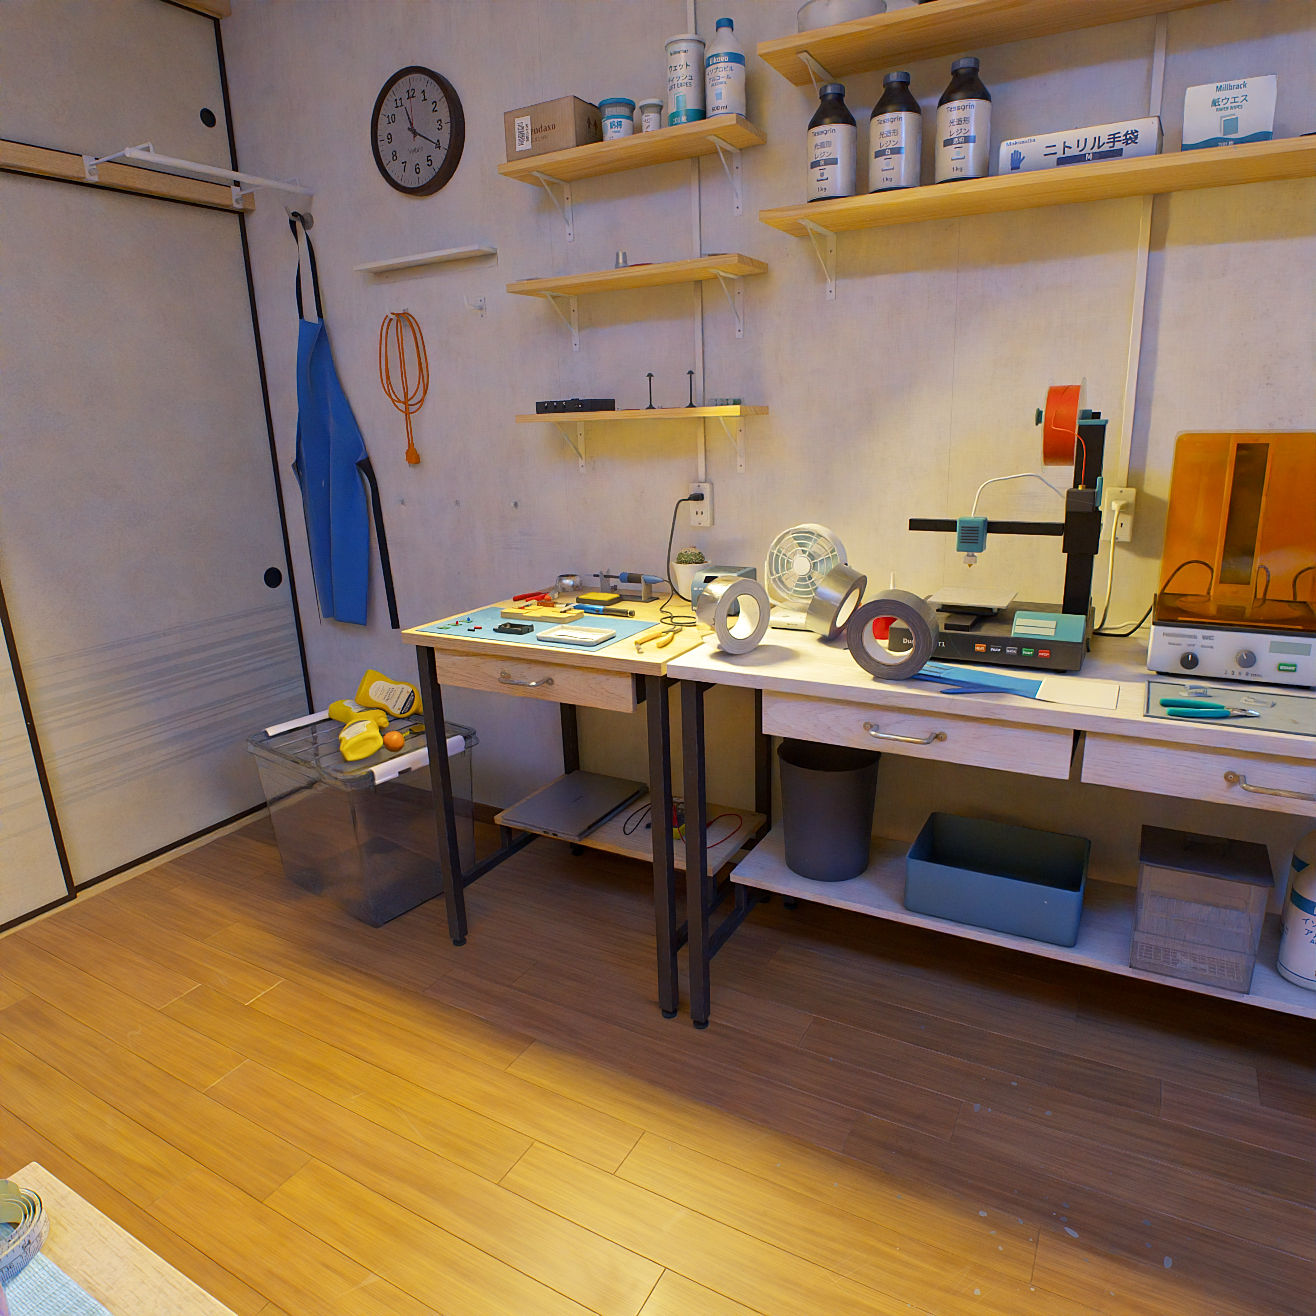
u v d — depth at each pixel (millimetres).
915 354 1676
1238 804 1119
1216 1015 1653
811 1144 1400
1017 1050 1589
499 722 2461
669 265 1706
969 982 1787
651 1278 1184
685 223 1832
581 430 2082
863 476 1786
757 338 1820
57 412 2085
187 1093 1546
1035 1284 1151
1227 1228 1215
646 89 1799
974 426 1657
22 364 2005
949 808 1876
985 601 1463
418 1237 1256
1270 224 1360
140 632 2324
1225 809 1609
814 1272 1184
